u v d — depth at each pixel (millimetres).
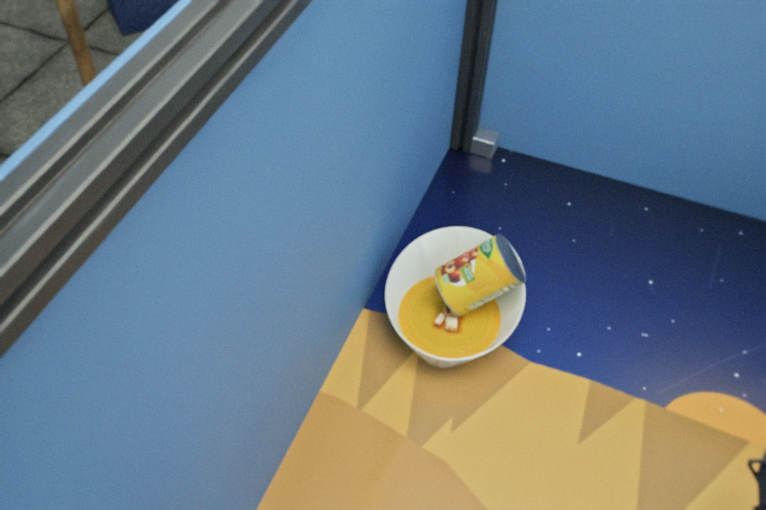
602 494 978
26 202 371
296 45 643
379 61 864
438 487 978
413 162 1170
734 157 1233
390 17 853
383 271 1205
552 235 1264
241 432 811
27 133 2504
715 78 1151
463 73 1268
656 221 1290
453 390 1070
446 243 1129
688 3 1086
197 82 436
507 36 1234
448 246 1131
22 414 445
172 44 446
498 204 1307
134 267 510
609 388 1079
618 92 1229
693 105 1196
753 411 1061
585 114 1282
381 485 978
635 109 1240
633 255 1240
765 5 1049
